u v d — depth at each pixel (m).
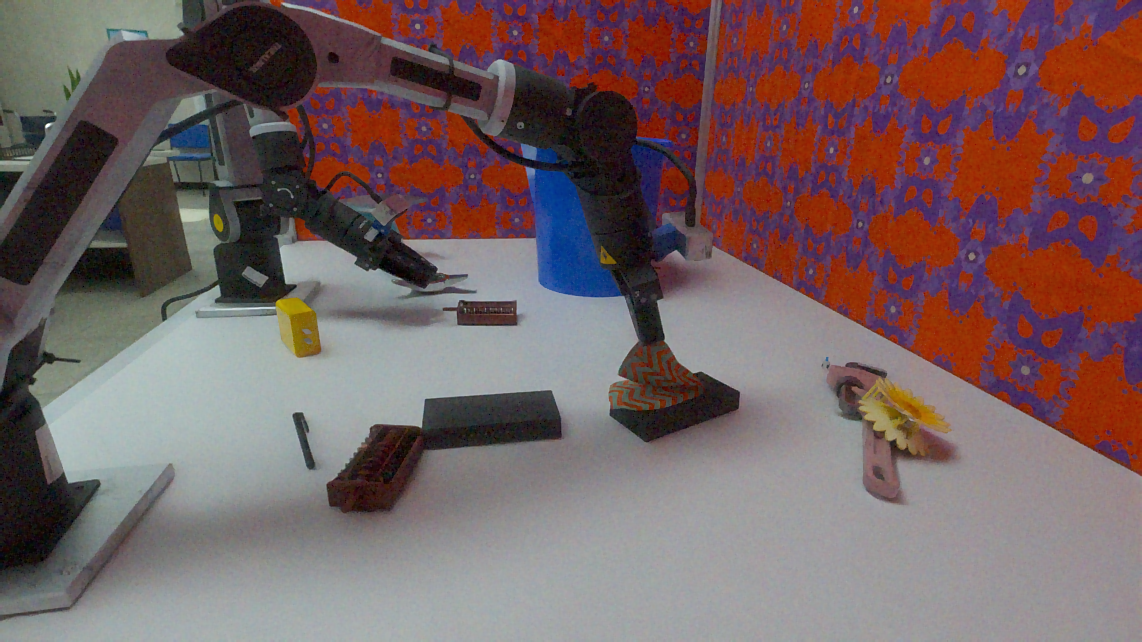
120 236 3.405
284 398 0.624
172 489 0.472
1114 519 0.476
